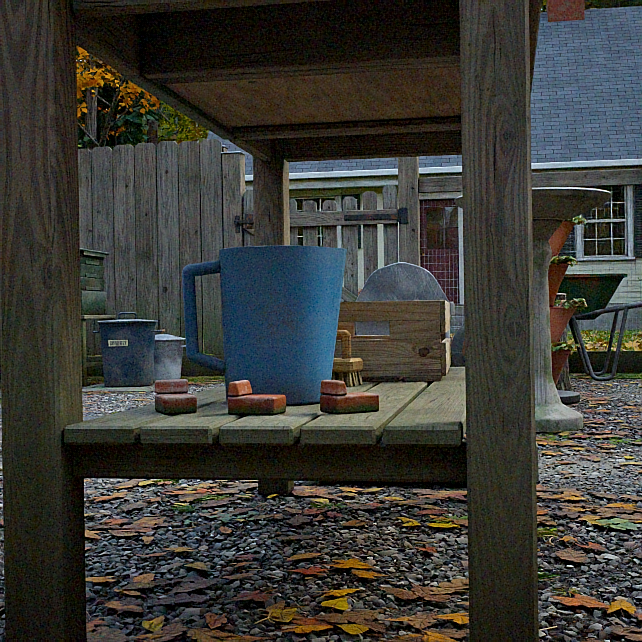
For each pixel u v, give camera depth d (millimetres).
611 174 6251
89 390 5419
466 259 976
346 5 1320
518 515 968
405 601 1326
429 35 1302
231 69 1348
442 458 1013
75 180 1097
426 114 1734
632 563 1528
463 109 976
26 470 1054
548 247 3309
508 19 967
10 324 1055
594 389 4899
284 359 1231
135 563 1566
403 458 1020
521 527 968
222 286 1271
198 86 1498
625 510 1889
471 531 977
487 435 973
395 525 1832
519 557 969
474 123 973
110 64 1307
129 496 2159
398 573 1475
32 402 1052
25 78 1051
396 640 1152
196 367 6660
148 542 1685
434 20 1301
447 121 1754
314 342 1250
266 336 1230
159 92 1481
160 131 47237
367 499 2084
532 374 967
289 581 1450
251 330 1235
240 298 1241
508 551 970
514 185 967
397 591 1357
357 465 1028
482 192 972
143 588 1411
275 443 1011
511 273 968
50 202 1047
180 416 1130
